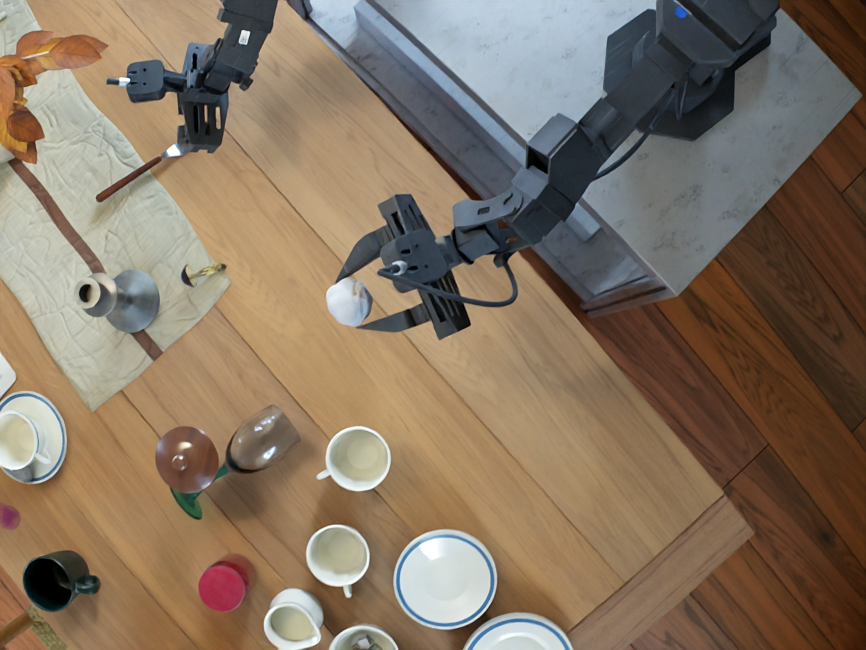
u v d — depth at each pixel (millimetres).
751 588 1970
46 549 1214
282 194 1225
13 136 796
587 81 1217
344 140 1225
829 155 1989
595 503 1216
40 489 1216
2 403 1199
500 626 1184
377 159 1225
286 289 1221
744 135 1216
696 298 1982
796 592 1969
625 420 1218
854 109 1992
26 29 1227
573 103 1217
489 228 831
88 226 1222
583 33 1219
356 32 1843
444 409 1219
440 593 1194
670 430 1218
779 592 1969
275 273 1222
